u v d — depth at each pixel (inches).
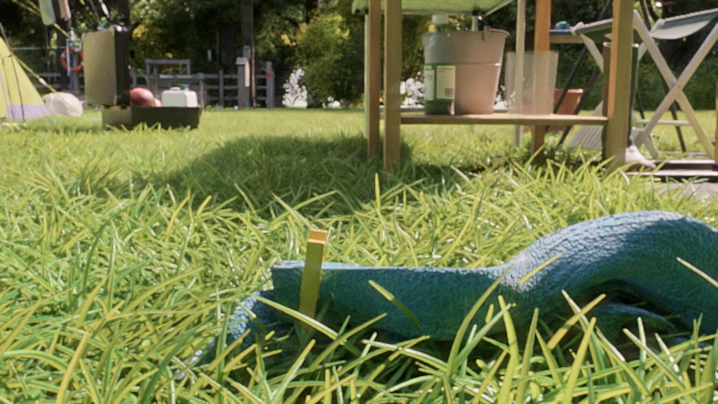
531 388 14.20
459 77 66.73
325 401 12.39
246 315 17.15
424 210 34.15
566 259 17.64
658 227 17.59
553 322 17.47
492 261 22.99
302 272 16.86
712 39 78.36
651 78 793.75
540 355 16.25
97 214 28.77
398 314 16.29
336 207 34.98
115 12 854.82
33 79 837.24
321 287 16.93
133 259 25.50
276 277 16.81
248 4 674.00
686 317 18.41
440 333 16.13
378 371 14.28
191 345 17.00
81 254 24.16
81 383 11.97
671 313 18.01
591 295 17.82
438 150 88.21
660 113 78.54
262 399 12.46
